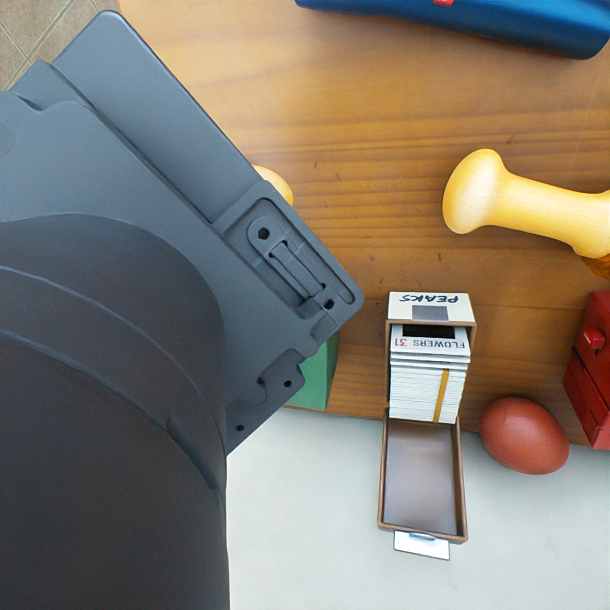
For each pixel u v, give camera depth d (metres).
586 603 0.237
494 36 0.150
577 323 0.243
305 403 0.273
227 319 0.084
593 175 0.188
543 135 0.182
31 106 0.063
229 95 0.206
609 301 0.215
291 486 0.327
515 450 0.257
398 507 0.254
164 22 0.191
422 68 0.177
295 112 0.203
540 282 0.231
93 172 0.067
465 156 0.197
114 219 0.071
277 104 0.203
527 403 0.270
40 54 0.990
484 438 0.278
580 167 0.187
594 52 0.144
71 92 0.067
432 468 0.266
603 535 0.270
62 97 0.066
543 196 0.171
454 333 0.232
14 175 0.064
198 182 0.093
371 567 0.268
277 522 0.302
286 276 0.102
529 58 0.165
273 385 0.100
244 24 0.183
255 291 0.084
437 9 0.145
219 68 0.198
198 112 0.088
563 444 0.258
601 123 0.173
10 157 0.063
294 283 0.103
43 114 0.062
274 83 0.197
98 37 0.078
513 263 0.228
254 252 0.099
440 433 0.281
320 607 0.251
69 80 0.073
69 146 0.065
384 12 0.153
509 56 0.166
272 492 0.324
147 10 0.189
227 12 0.182
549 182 0.195
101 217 0.069
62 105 0.063
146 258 0.056
